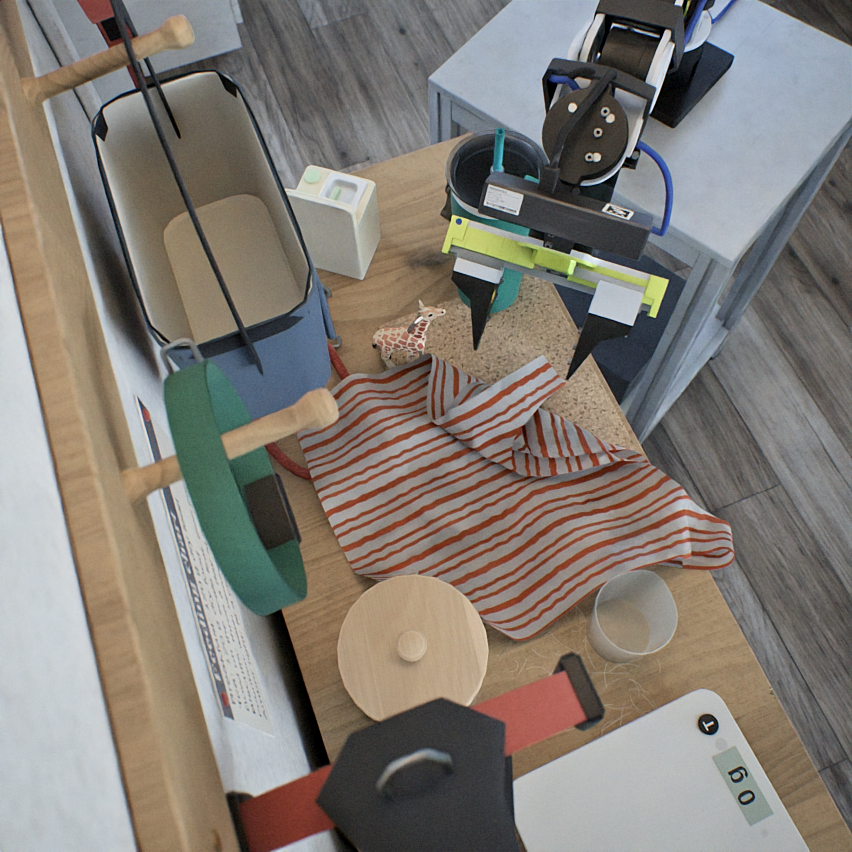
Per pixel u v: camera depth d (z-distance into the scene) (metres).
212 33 2.206
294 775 0.693
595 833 0.735
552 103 0.650
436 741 0.363
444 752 0.361
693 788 0.747
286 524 0.493
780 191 1.051
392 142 2.117
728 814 0.737
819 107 1.104
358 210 0.928
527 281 0.986
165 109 0.709
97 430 0.387
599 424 0.908
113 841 0.285
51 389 0.379
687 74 1.094
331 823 0.362
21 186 0.427
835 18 2.229
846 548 1.650
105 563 0.345
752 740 0.777
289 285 0.775
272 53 2.260
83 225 0.647
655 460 1.741
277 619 0.962
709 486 1.714
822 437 1.747
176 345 0.436
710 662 0.807
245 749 0.543
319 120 2.156
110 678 0.326
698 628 0.821
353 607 0.708
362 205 0.930
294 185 2.074
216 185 0.799
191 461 0.395
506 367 0.941
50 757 0.261
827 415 1.767
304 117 2.163
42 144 0.503
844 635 1.583
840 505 1.686
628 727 0.770
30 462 0.339
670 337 1.213
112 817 0.292
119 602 0.338
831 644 1.577
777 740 0.777
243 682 0.607
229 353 0.610
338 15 2.308
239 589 0.399
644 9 0.667
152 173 0.758
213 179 0.791
